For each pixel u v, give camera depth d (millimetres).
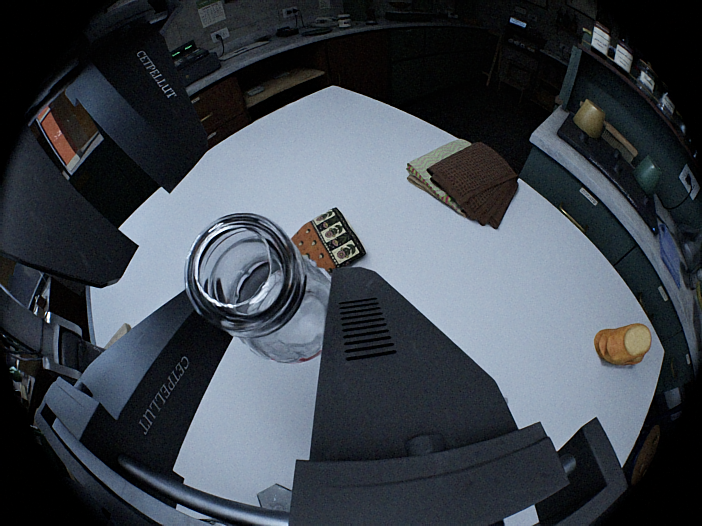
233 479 232
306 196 446
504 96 2298
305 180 467
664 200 324
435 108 2071
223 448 255
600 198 378
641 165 313
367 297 73
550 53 1332
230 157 539
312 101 637
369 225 405
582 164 398
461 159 400
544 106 1920
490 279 345
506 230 383
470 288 342
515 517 161
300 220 421
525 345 293
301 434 268
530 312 314
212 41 959
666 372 237
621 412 189
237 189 477
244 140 569
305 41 944
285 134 557
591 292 311
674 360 201
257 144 550
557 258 349
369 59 1292
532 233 376
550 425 228
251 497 219
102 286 53
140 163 66
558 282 329
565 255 350
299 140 537
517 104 2207
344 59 1194
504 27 1703
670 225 294
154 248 430
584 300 307
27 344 82
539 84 2008
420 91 1946
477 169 389
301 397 291
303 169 483
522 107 2176
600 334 267
